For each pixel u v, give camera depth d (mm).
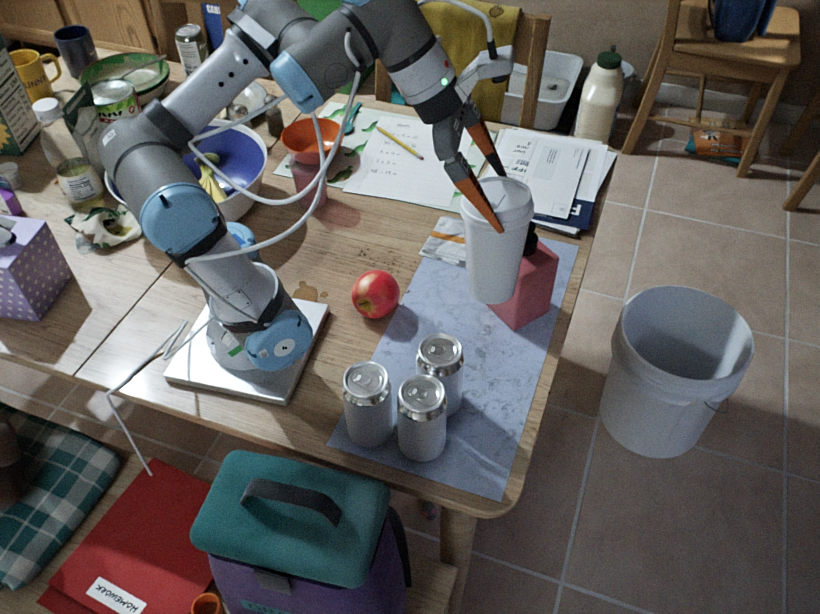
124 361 1097
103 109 1403
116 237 1271
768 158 2690
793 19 2475
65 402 1962
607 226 2435
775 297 2194
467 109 806
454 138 747
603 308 2173
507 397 1039
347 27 682
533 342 1110
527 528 1688
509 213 820
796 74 2715
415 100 748
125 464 1302
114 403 1957
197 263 763
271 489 804
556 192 1342
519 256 882
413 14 701
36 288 1136
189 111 755
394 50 711
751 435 1856
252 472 859
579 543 1661
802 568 1614
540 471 1792
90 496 1225
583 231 1290
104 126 1434
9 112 1428
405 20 697
